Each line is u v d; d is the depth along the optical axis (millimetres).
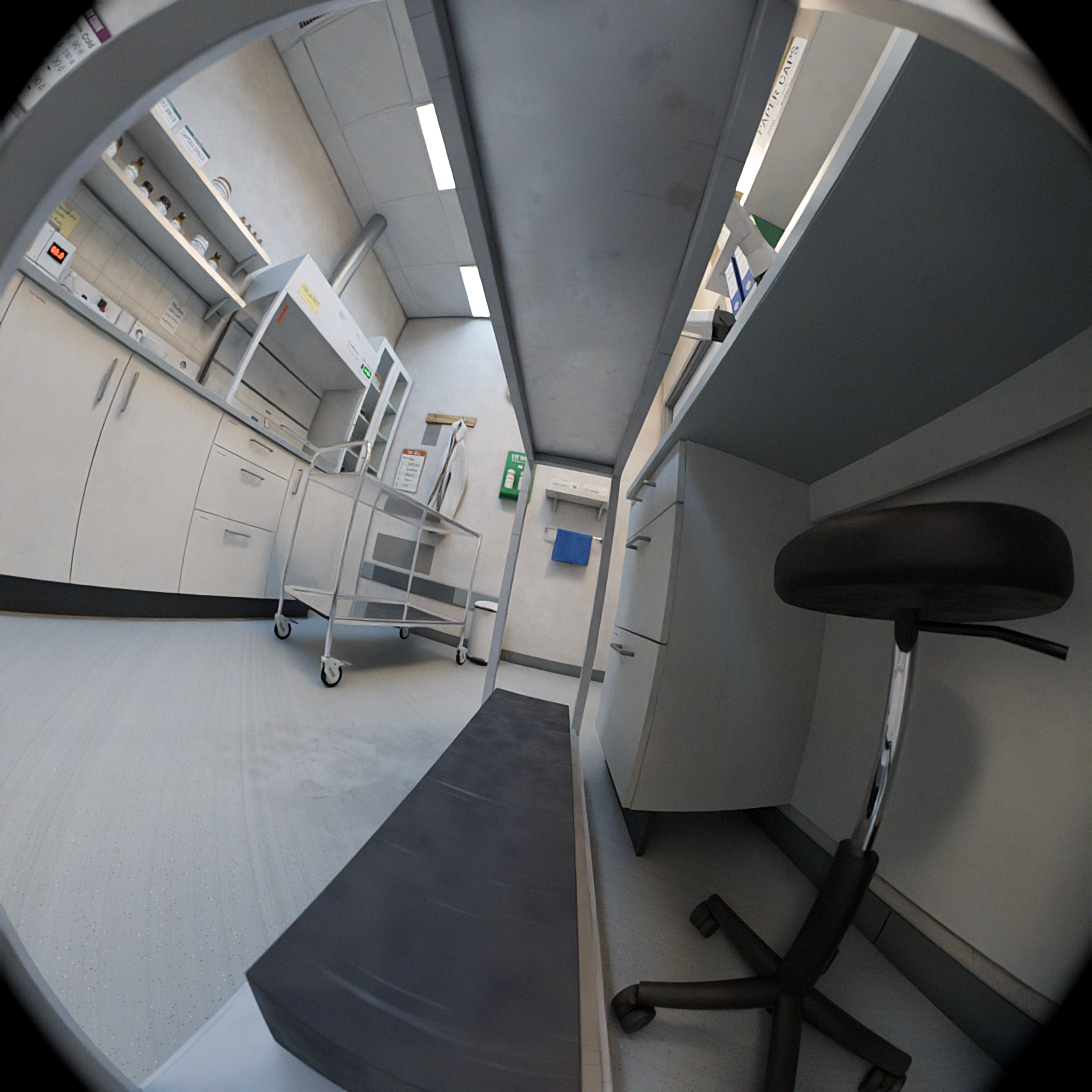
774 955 148
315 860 281
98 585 339
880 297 156
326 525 1623
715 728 508
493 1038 62
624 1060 101
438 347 2569
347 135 858
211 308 768
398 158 1092
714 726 508
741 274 637
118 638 368
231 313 916
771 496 571
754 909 291
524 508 925
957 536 78
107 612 387
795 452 487
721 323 606
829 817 342
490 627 1902
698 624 541
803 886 304
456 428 2297
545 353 519
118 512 405
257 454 1013
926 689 233
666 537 610
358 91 614
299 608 1515
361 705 860
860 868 115
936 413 211
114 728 188
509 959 116
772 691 510
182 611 727
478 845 225
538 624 2168
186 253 464
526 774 379
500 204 254
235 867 187
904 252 100
